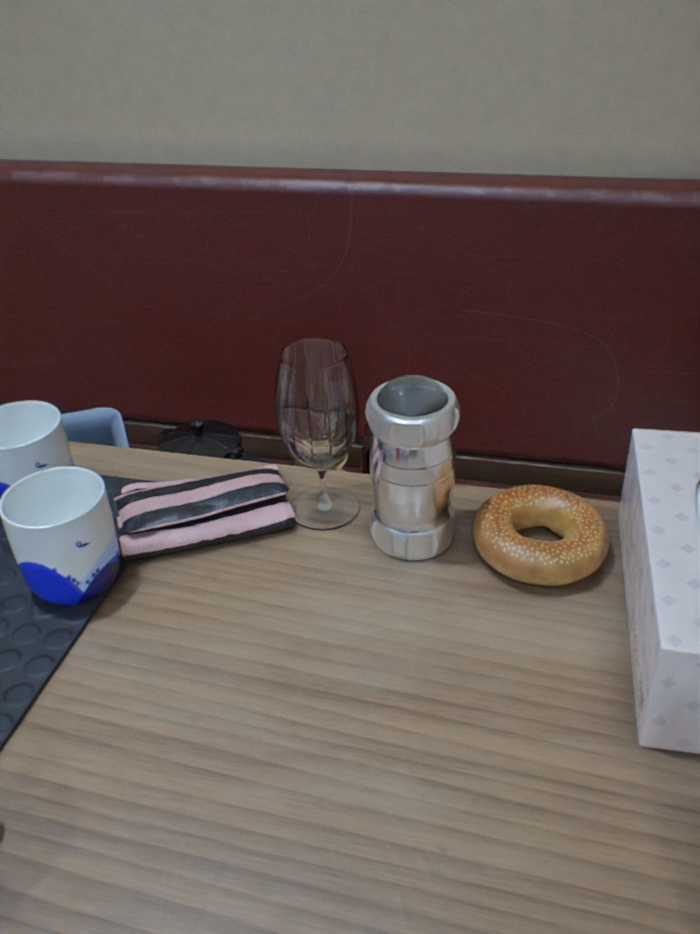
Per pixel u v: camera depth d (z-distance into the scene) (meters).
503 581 0.661
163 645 0.621
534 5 0.986
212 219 1.143
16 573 0.686
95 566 0.636
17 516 0.651
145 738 0.555
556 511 0.686
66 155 1.232
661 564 0.544
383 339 1.182
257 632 0.628
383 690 0.579
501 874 0.471
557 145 1.064
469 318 1.133
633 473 0.648
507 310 1.114
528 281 1.086
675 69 0.987
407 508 0.655
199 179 1.122
